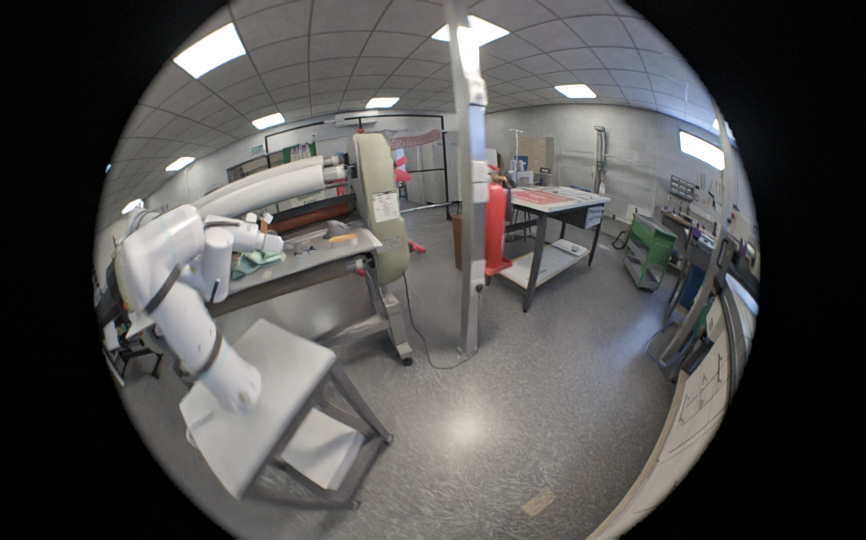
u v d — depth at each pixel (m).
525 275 1.713
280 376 0.359
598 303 1.526
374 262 1.022
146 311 0.095
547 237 3.007
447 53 1.568
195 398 0.216
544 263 1.870
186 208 0.193
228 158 2.698
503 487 0.515
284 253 0.723
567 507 0.282
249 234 0.470
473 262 0.971
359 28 0.876
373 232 0.914
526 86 2.382
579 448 0.569
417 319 1.650
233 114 1.530
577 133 2.884
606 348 1.086
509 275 1.742
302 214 0.977
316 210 1.007
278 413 0.275
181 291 0.178
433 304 1.806
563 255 1.990
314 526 0.260
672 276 1.583
